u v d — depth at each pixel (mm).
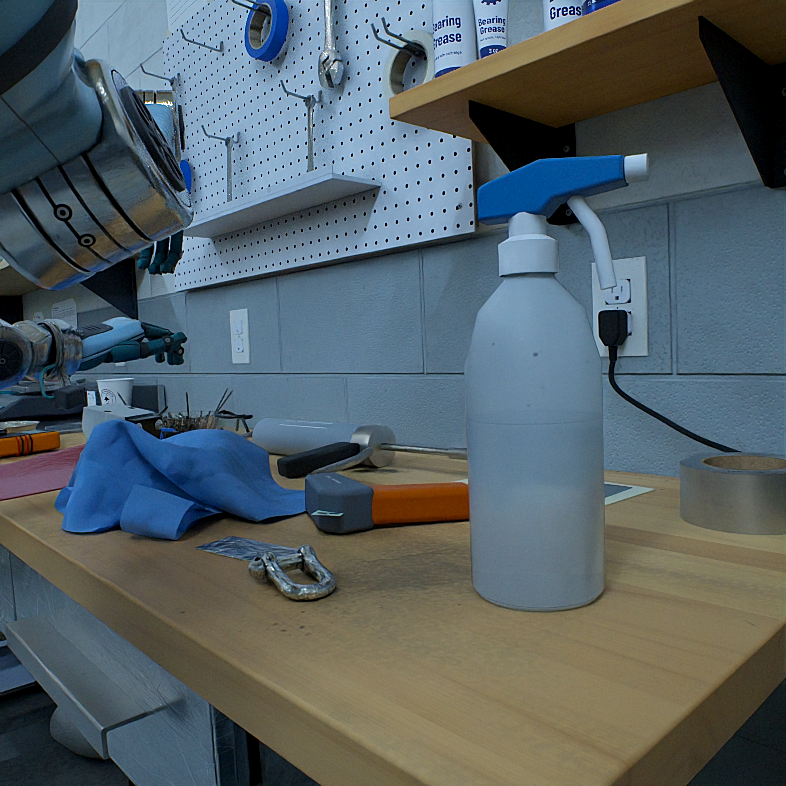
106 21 1915
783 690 721
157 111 550
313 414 1314
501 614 415
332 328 1250
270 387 1418
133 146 313
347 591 466
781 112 674
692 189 753
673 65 673
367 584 478
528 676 335
